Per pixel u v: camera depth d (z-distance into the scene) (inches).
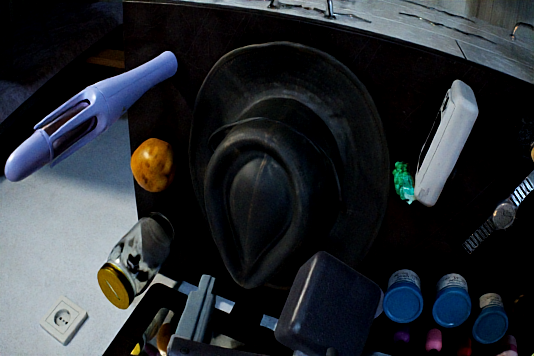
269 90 20.80
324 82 19.45
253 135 17.41
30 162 12.55
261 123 17.90
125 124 51.55
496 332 19.96
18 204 35.28
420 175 16.73
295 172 16.98
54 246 31.47
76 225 34.20
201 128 22.98
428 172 16.31
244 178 17.98
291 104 19.70
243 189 17.97
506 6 39.18
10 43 49.09
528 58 25.03
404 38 20.71
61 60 43.86
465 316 20.24
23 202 35.67
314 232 18.92
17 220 33.29
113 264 22.72
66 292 27.65
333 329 3.97
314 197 17.61
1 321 23.70
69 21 51.70
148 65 19.88
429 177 16.31
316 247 22.76
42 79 41.09
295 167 16.99
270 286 25.40
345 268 4.24
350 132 19.94
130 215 36.43
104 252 31.98
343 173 20.44
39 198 36.61
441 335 22.90
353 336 3.99
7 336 22.84
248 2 24.39
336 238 22.29
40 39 47.31
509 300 20.30
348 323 4.02
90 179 40.46
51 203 36.25
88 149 45.51
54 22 52.23
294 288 4.60
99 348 24.29
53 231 33.00
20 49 45.45
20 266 28.68
